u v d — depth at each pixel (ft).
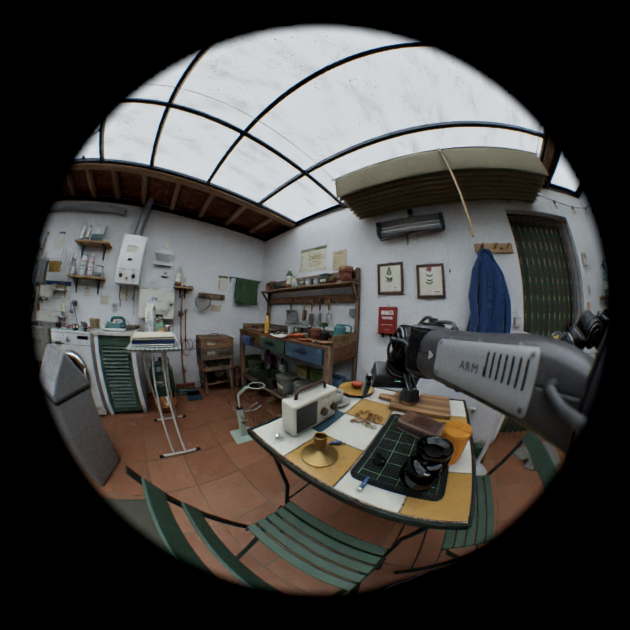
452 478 0.597
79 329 1.444
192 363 5.992
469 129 1.247
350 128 2.404
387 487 0.715
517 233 2.442
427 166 2.445
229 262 7.444
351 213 5.589
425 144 2.348
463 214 3.222
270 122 2.176
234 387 6.847
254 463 2.739
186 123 1.399
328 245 6.193
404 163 2.744
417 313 4.173
